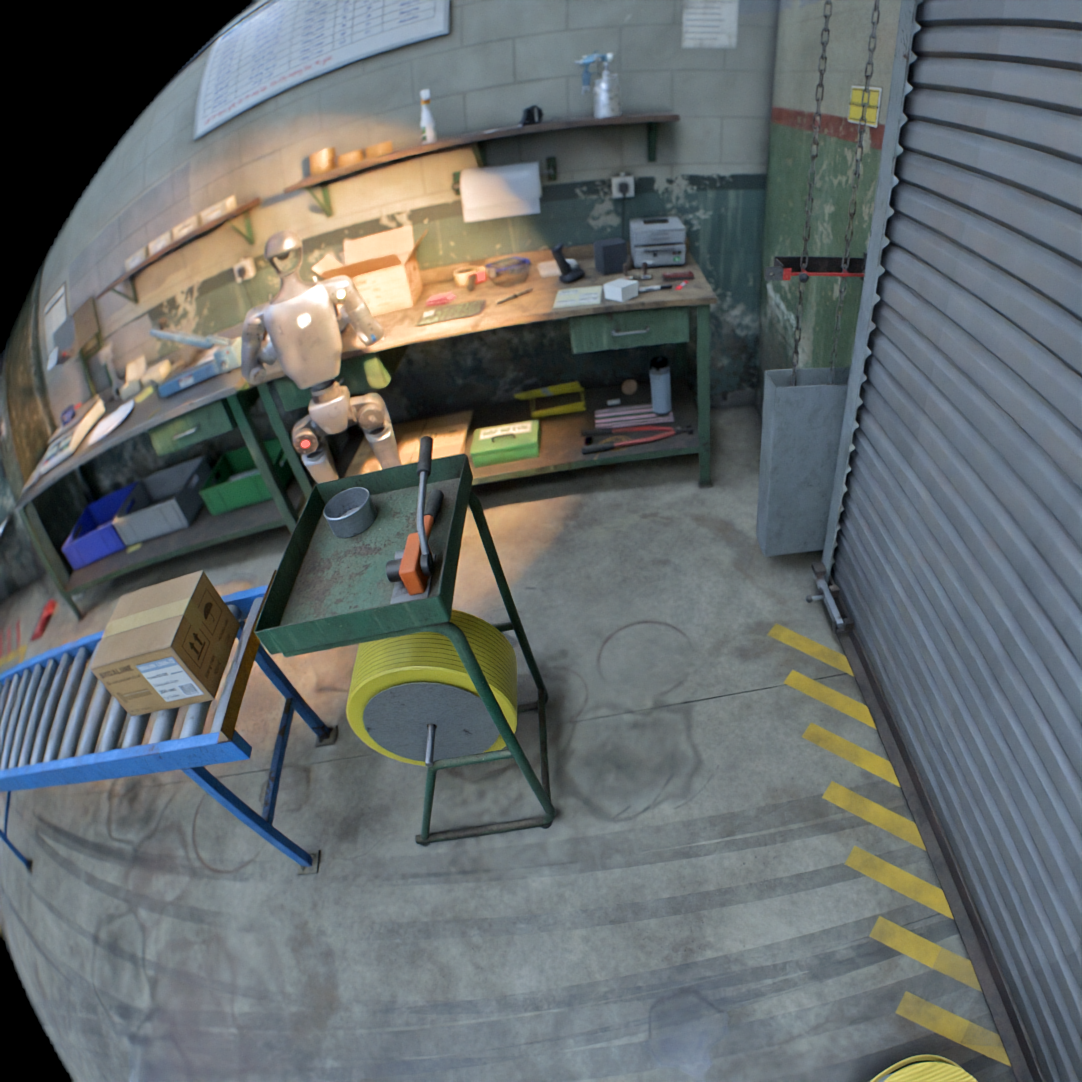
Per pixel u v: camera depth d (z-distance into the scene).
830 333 1.845
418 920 1.311
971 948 1.371
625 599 2.067
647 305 1.843
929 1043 1.232
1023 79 0.674
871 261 1.288
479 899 1.371
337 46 1.096
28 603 1.780
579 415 2.485
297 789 1.485
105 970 0.920
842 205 1.541
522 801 1.560
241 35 0.656
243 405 1.596
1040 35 0.594
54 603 1.791
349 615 0.826
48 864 1.024
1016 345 0.918
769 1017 1.261
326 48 1.074
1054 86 0.625
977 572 1.199
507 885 1.405
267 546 2.148
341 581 0.940
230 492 1.930
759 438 2.790
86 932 0.963
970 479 1.156
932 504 1.334
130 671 0.822
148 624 0.855
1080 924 0.982
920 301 1.198
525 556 2.177
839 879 1.494
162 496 2.027
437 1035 1.138
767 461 1.835
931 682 1.487
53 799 1.198
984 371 1.023
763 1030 1.240
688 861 1.498
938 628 1.403
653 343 1.976
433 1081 1.065
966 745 1.367
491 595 2.039
